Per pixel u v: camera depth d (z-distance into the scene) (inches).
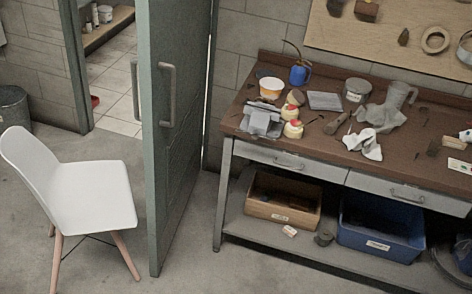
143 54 52.18
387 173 63.95
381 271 82.35
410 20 72.65
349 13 74.90
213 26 84.68
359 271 81.88
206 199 102.73
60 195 76.31
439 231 92.33
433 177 63.01
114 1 157.73
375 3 70.53
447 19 70.86
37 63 104.94
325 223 90.43
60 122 115.79
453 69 75.60
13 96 110.56
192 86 79.99
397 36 74.92
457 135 70.81
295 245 84.94
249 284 85.82
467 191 61.78
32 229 90.31
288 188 94.31
